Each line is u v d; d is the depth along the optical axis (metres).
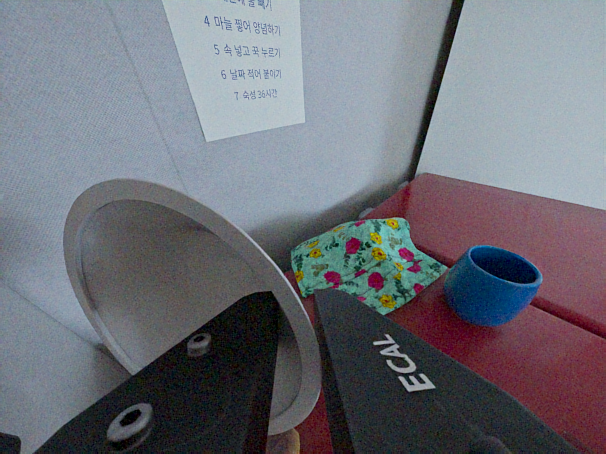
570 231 0.417
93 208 0.073
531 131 0.570
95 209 0.073
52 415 0.177
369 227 0.357
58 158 0.199
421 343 0.054
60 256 0.228
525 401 0.204
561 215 0.465
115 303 0.107
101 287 0.102
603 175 0.513
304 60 0.344
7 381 0.158
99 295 0.103
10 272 0.206
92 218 0.080
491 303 0.229
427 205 0.535
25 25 0.160
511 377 0.221
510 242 0.400
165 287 0.120
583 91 0.483
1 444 0.103
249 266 0.122
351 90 0.453
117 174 0.234
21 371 0.173
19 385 0.165
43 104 0.181
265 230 0.437
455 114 0.675
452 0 0.607
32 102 0.176
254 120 0.323
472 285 0.239
